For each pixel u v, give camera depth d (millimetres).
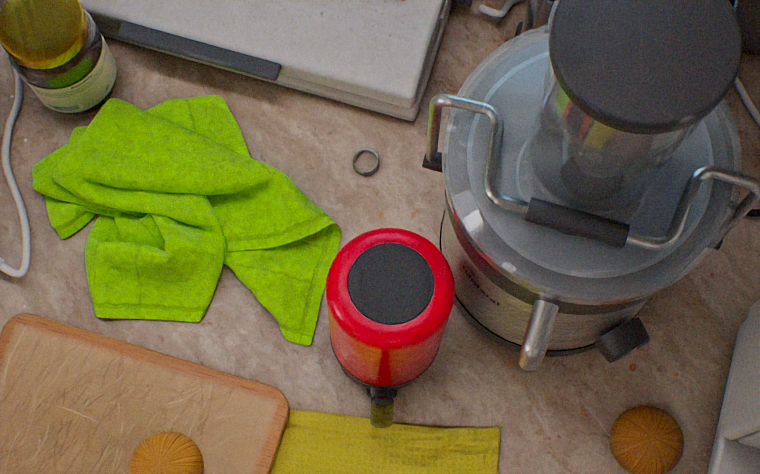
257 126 979
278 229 938
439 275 788
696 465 896
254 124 980
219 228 926
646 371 917
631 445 877
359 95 962
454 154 773
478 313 870
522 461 897
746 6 940
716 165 743
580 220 668
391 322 774
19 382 899
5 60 998
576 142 623
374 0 935
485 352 922
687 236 708
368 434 902
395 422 905
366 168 968
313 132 977
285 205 933
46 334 910
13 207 960
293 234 931
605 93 549
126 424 889
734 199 958
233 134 964
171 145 935
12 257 947
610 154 615
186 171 922
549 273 749
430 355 845
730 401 875
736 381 874
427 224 953
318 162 969
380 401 819
